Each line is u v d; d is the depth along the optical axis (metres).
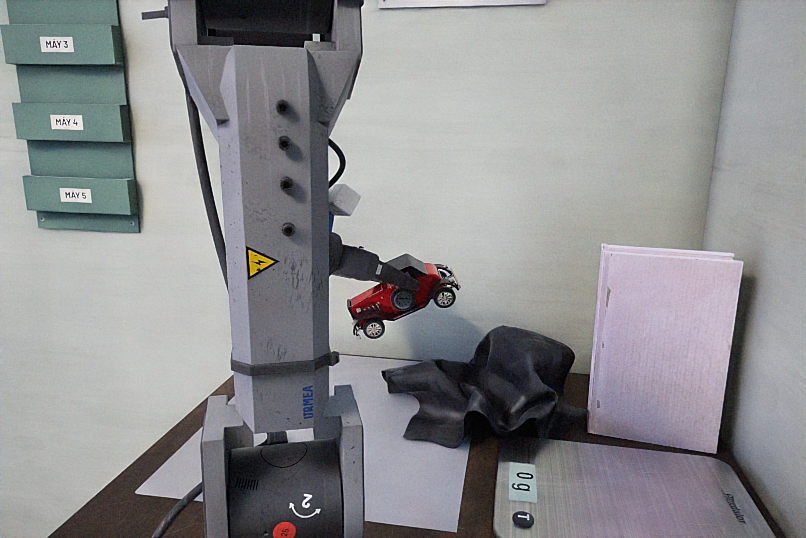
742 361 0.630
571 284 0.823
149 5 0.843
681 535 0.486
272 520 0.322
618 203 0.788
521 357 0.690
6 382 1.034
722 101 0.738
